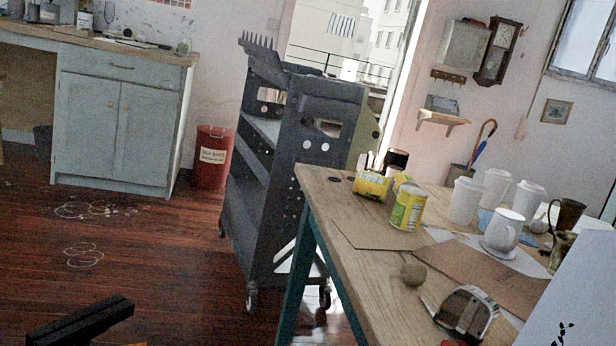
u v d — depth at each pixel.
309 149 1.750
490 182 1.448
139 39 2.570
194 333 1.657
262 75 1.997
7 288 1.656
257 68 2.000
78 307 1.645
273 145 1.706
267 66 1.861
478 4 3.419
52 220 2.202
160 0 2.999
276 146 1.690
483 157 3.875
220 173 3.089
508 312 0.826
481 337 0.672
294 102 1.640
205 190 3.054
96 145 2.541
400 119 3.592
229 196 2.295
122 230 2.268
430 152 3.762
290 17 3.184
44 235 2.056
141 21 3.024
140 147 2.591
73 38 2.338
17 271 1.763
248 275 1.866
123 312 1.341
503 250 1.089
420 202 1.086
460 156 3.829
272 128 2.081
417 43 3.420
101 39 2.489
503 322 0.788
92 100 2.458
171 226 2.434
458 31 3.303
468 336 0.685
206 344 1.615
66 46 2.346
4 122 3.025
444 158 3.806
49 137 2.838
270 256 1.859
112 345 1.504
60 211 2.308
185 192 2.939
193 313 1.768
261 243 1.816
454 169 3.657
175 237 2.327
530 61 3.658
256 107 2.280
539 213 2.556
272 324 1.816
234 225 2.150
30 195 2.400
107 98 2.469
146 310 1.718
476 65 3.419
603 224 2.651
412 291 0.824
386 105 3.748
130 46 2.482
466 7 3.410
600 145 4.067
